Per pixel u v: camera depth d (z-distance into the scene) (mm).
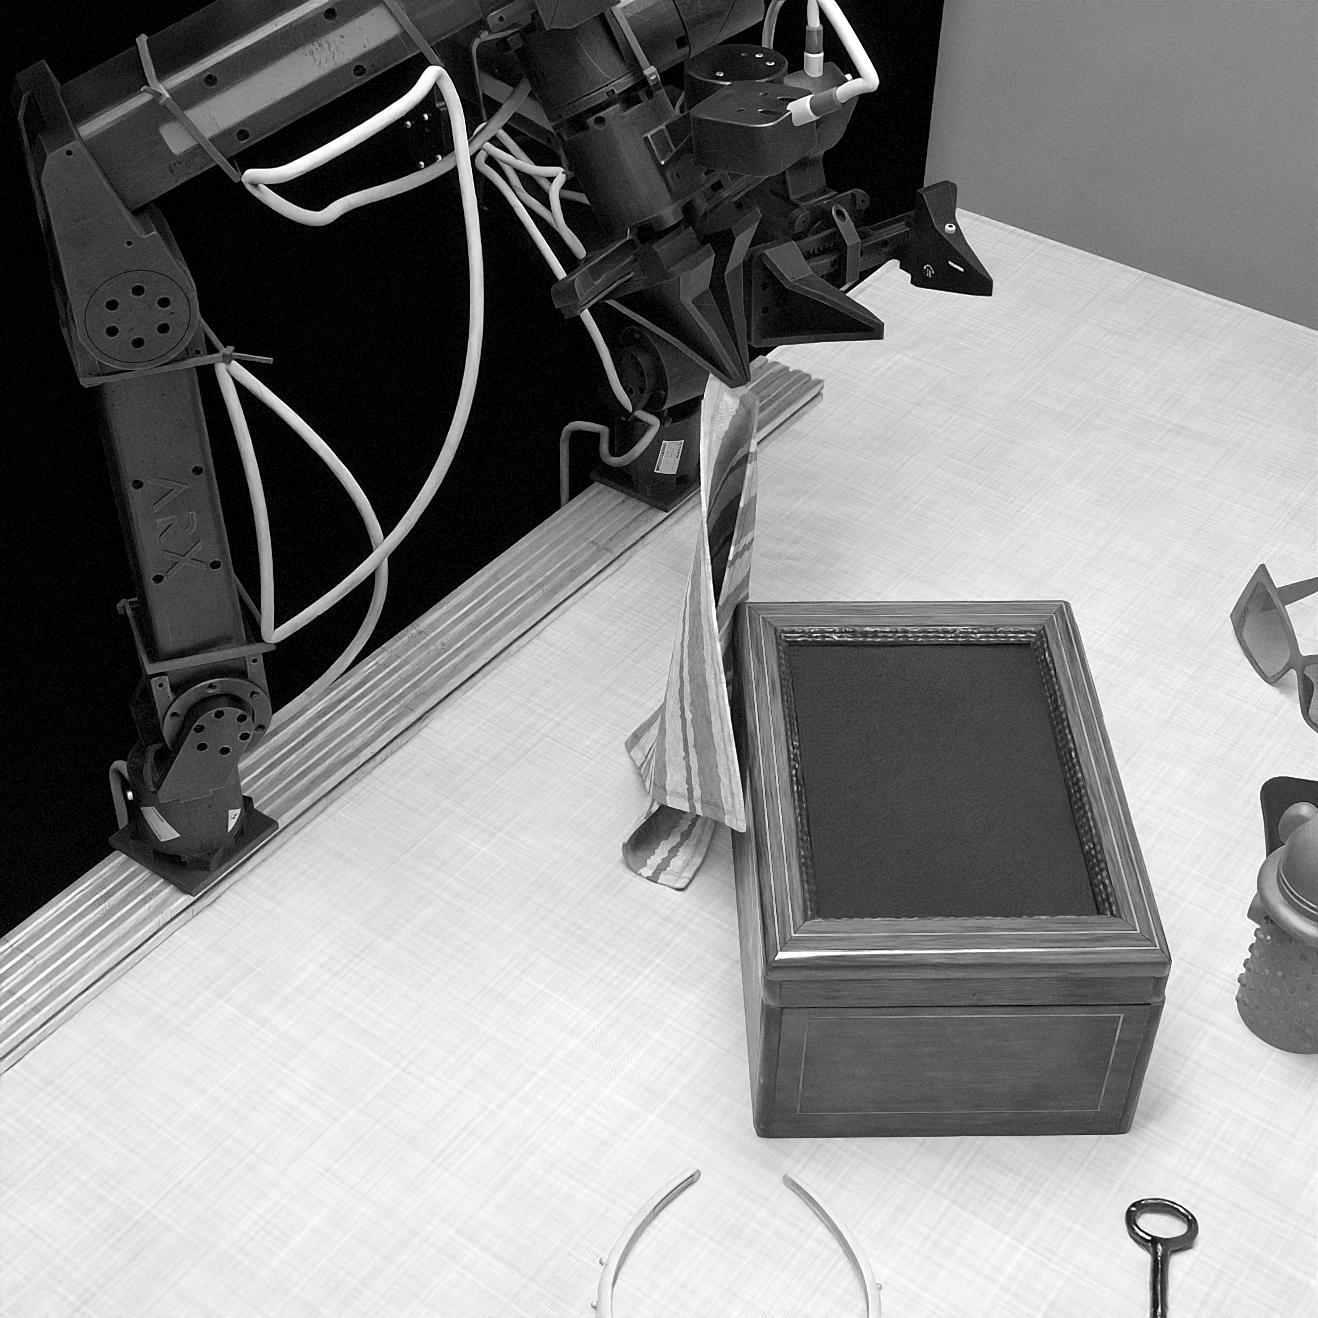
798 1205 1064
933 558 1475
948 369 1662
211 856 1192
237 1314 1011
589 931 1202
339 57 936
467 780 1296
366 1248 1040
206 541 1069
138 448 1020
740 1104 1111
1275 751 1329
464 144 970
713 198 1038
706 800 1165
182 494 1046
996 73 2412
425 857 1245
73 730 1642
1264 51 2208
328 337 1713
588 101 987
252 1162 1078
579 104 989
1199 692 1371
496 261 1868
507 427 1991
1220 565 1475
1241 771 1314
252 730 1141
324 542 1820
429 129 1515
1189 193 2348
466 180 975
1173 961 1193
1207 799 1294
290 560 1789
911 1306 1020
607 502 1484
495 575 1424
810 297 1177
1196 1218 1062
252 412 1670
